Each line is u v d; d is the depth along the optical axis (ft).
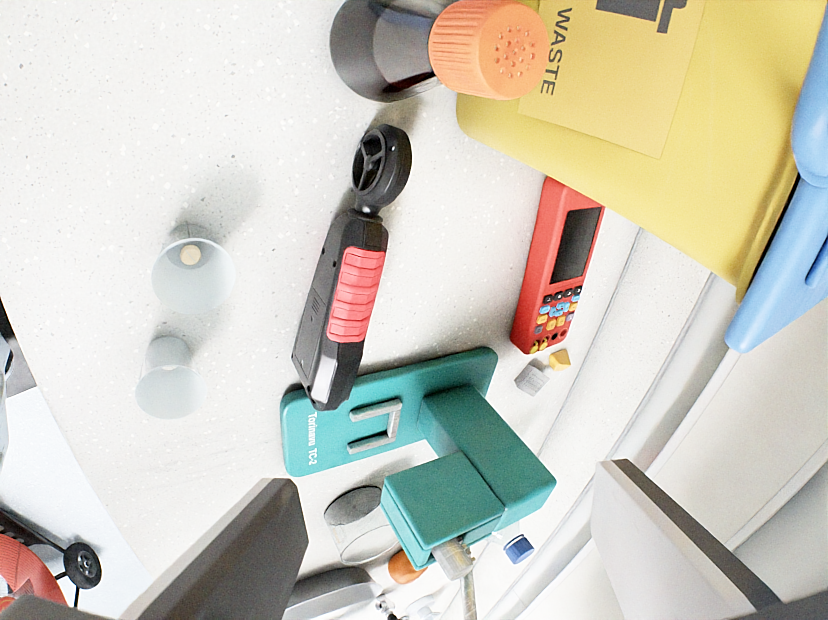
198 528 1.232
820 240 0.327
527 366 1.577
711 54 0.370
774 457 1.034
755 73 0.332
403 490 0.982
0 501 3.792
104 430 0.877
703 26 0.367
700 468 1.278
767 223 0.350
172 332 0.840
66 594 5.180
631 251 1.503
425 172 0.919
